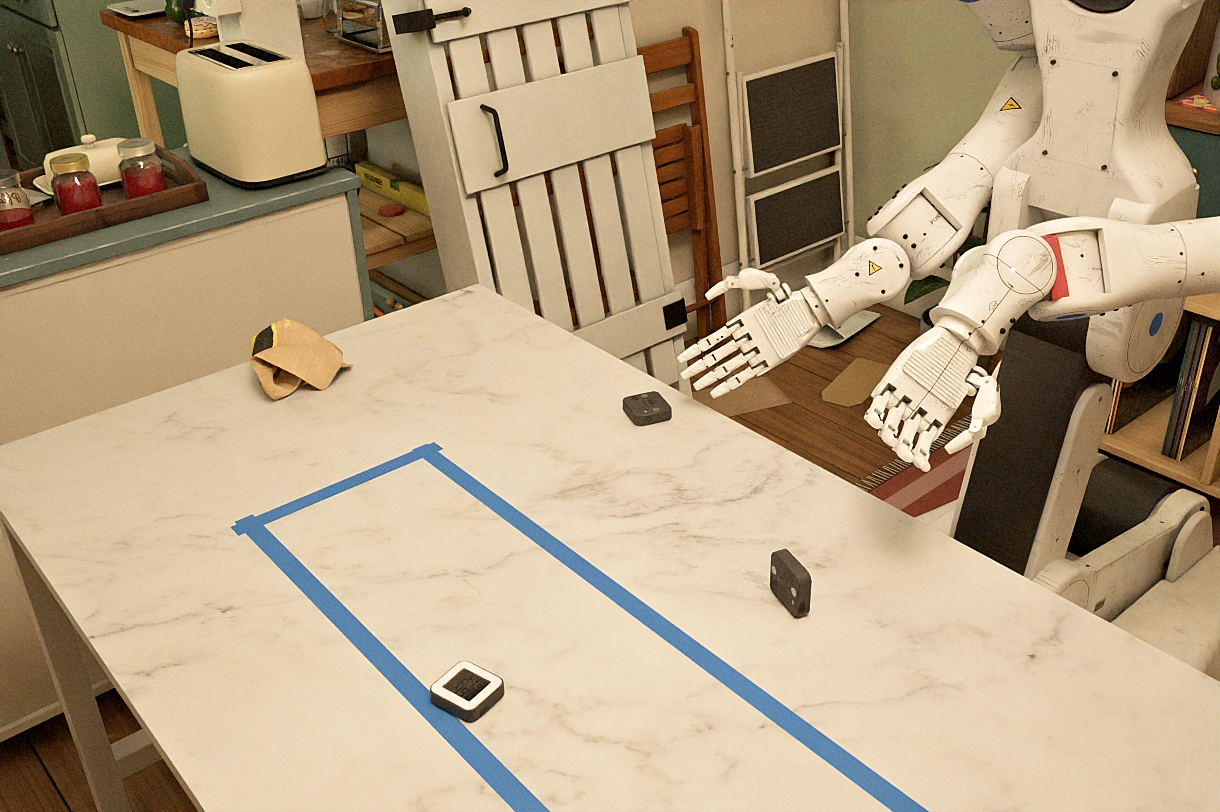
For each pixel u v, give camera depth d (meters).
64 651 1.646
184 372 1.997
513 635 1.189
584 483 1.418
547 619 1.208
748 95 3.080
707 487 1.402
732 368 1.525
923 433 1.226
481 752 1.056
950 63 3.090
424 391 1.623
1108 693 1.094
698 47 2.949
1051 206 1.440
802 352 3.274
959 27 3.034
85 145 2.034
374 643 1.185
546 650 1.168
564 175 2.266
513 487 1.415
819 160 3.479
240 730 1.089
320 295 2.111
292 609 1.235
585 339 2.348
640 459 1.459
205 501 1.411
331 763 1.051
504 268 2.216
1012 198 1.459
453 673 1.121
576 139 2.258
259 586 1.269
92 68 3.831
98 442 1.535
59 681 1.659
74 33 3.759
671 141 3.001
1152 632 1.690
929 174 1.492
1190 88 2.383
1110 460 1.912
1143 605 1.740
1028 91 1.533
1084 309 1.236
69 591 1.272
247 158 1.980
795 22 3.204
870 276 1.462
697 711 1.091
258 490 1.427
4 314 1.775
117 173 2.027
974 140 1.518
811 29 3.254
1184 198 1.385
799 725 1.072
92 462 1.494
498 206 2.186
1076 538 1.899
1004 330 1.219
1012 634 1.167
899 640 1.165
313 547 1.326
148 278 1.897
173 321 1.951
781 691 1.110
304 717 1.101
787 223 3.288
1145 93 1.325
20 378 1.824
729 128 3.189
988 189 1.505
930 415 1.228
